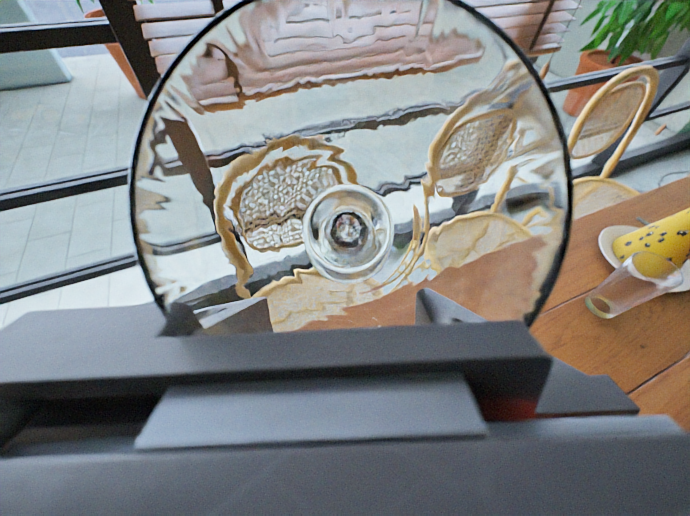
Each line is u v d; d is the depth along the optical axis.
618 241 0.598
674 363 0.477
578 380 0.062
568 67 2.974
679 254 0.521
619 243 0.592
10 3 2.236
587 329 0.502
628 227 0.632
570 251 0.609
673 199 0.722
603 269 0.583
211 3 0.528
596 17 2.659
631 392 0.443
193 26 0.532
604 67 2.186
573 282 0.561
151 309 0.052
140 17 0.483
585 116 0.970
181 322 0.050
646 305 0.534
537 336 0.492
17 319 0.052
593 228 0.653
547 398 0.059
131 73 2.330
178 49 0.536
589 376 0.063
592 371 0.458
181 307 0.052
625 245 0.578
